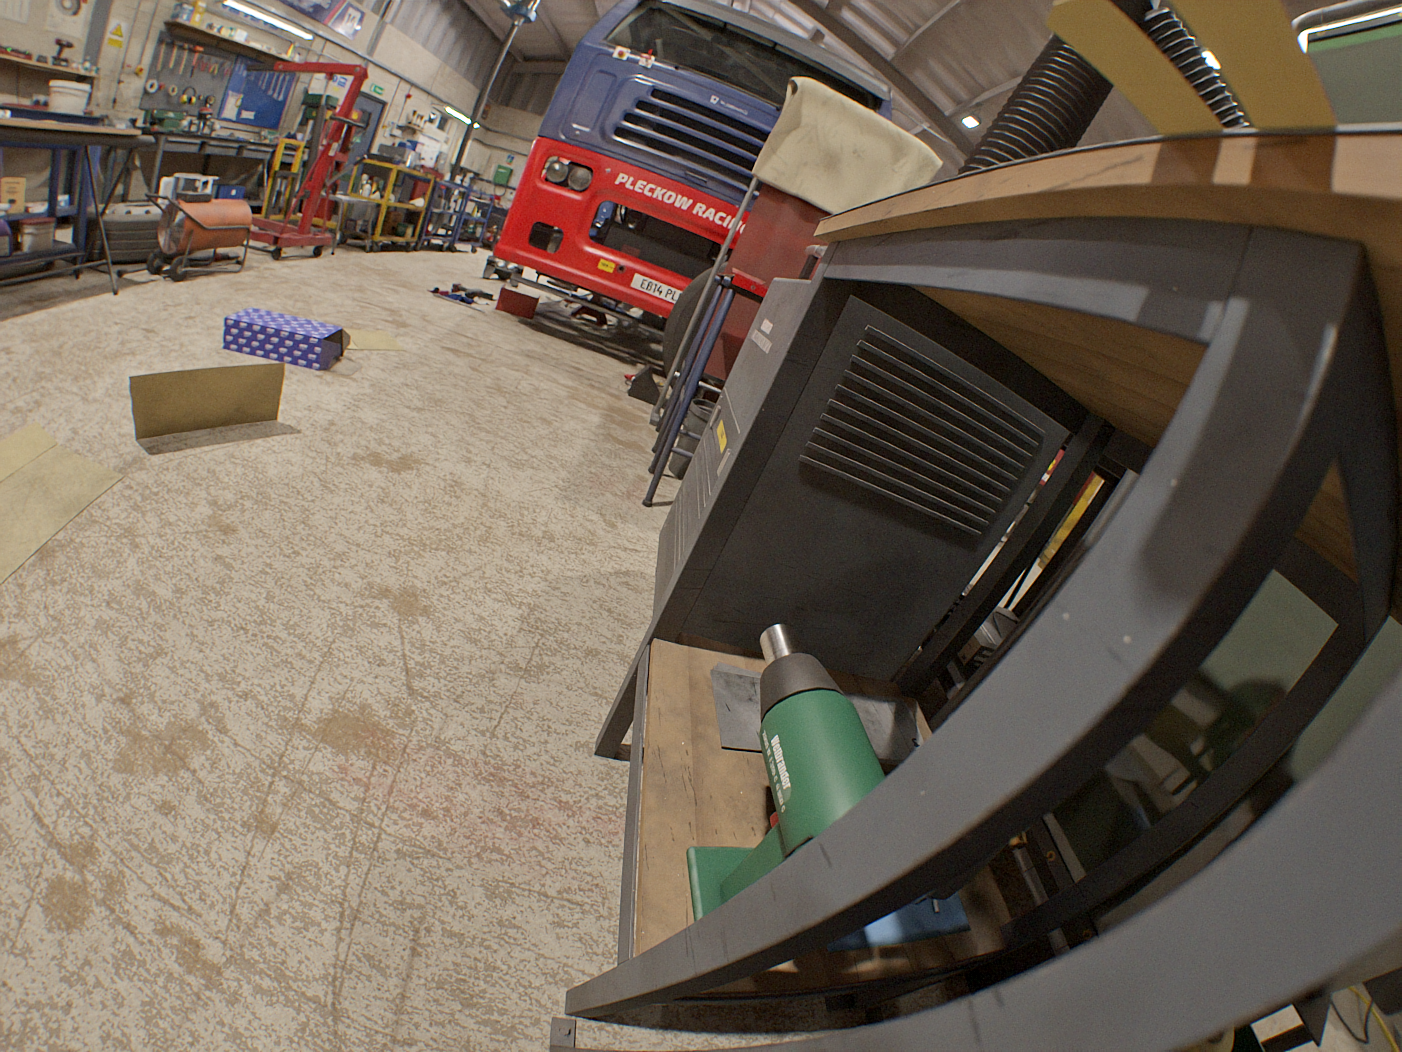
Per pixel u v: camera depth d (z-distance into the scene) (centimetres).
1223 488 7.2
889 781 14.3
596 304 309.4
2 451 32.8
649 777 43.5
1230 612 7.6
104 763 26.0
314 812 44.0
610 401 241.3
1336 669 16.9
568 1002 37.2
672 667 58.7
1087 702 9.1
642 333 476.3
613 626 105.0
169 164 220.8
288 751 48.4
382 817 49.1
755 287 125.4
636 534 142.8
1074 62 48.7
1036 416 64.2
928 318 47.6
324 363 141.6
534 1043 32.1
